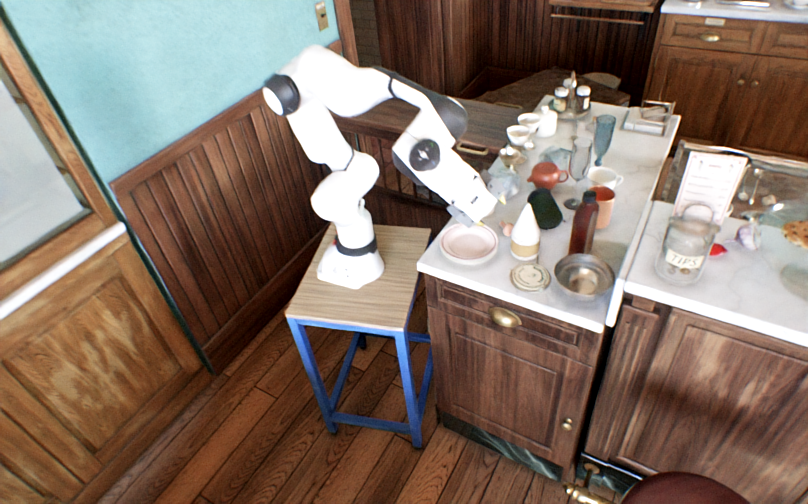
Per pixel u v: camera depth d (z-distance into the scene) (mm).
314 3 2251
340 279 1674
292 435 2092
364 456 1998
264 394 2250
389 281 1659
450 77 3606
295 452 2036
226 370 2365
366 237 1575
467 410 1875
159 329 2003
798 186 1725
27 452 1671
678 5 2740
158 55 1692
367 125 2117
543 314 1341
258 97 2089
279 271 2537
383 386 2224
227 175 2083
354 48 2549
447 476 1910
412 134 1065
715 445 1426
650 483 1099
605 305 1270
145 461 2068
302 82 1191
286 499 1902
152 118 1735
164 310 1995
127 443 2024
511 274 1353
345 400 2190
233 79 1983
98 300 1745
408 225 2602
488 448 1975
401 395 2183
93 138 1583
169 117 1789
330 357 2365
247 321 2412
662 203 1293
